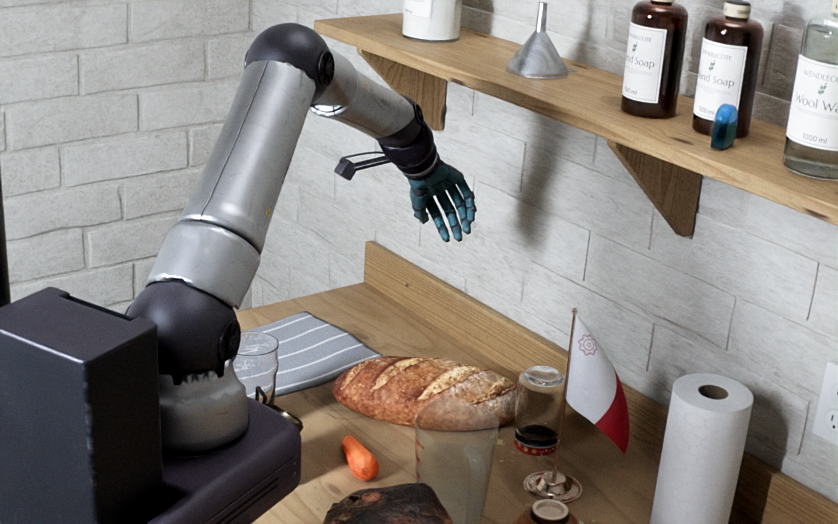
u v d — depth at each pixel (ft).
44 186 8.172
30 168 8.063
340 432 6.223
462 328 7.271
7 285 3.738
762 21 5.166
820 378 5.272
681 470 5.276
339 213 8.287
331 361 6.935
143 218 8.762
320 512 5.534
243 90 4.251
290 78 4.253
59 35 7.861
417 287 7.574
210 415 3.808
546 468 6.013
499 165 6.804
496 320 6.987
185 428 3.791
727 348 5.704
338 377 6.462
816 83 4.362
